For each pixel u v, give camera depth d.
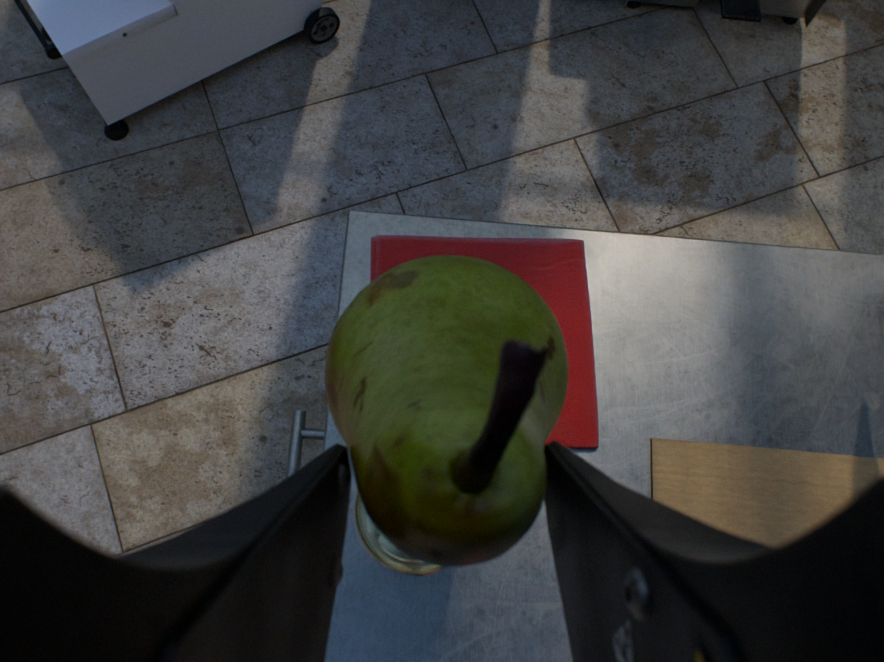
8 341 1.389
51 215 1.473
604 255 0.588
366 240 0.575
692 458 0.539
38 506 1.305
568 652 0.495
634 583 0.085
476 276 0.182
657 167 1.619
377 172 1.560
